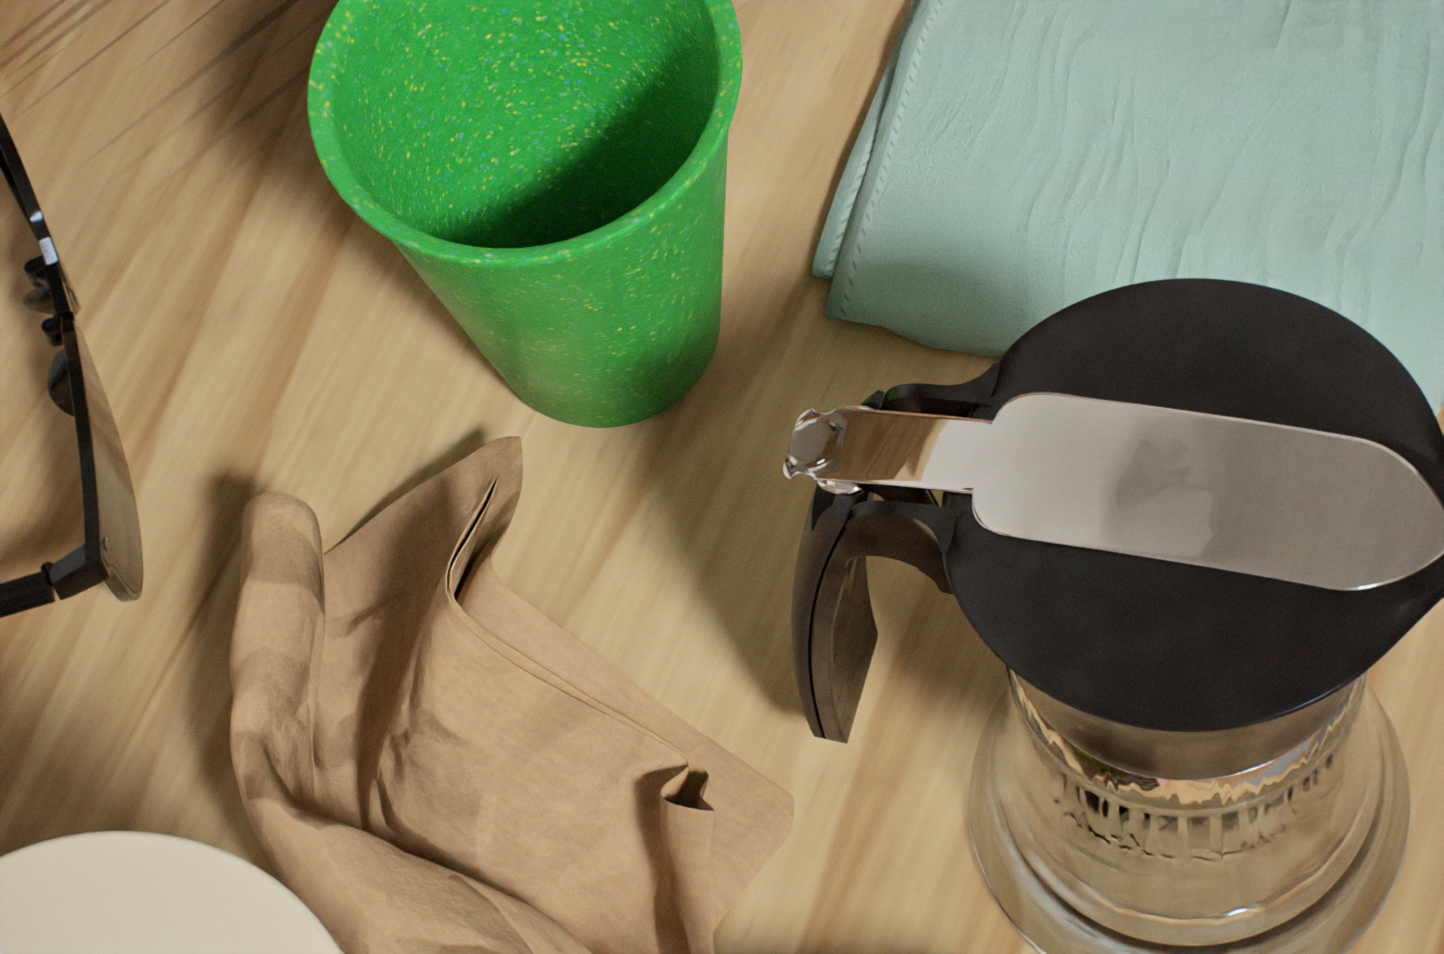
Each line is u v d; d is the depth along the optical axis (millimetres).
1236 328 547
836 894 662
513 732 647
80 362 678
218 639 706
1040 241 709
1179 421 539
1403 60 718
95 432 676
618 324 658
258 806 627
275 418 729
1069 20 737
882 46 751
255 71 771
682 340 686
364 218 624
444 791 653
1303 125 715
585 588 700
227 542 716
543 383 688
